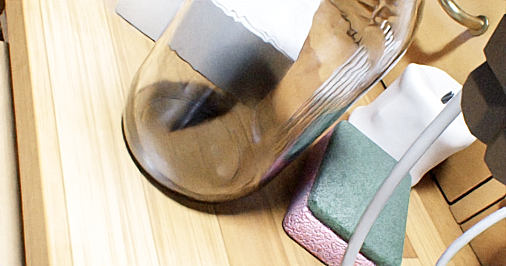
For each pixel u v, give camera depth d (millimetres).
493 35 74
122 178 272
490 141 79
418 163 395
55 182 250
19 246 323
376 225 316
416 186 436
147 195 275
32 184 257
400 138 386
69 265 230
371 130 401
